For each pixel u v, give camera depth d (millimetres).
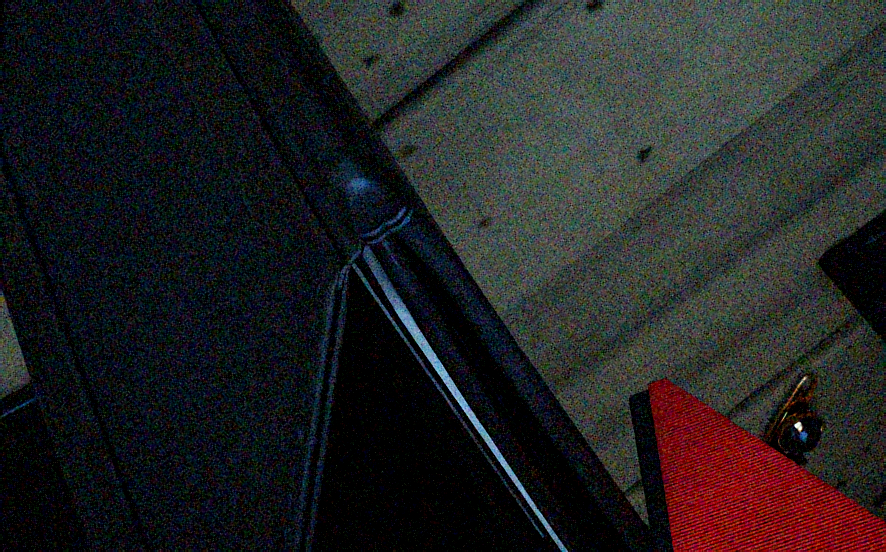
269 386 130
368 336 254
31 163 208
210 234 143
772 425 333
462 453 234
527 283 292
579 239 291
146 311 165
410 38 256
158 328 161
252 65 128
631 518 141
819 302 321
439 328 122
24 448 257
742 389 327
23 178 213
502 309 294
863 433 347
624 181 287
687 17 272
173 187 152
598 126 279
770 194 301
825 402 337
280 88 120
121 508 179
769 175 298
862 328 330
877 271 306
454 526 229
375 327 254
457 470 233
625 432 322
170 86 150
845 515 137
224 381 143
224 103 134
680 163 289
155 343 163
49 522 246
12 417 262
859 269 307
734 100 286
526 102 271
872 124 300
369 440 239
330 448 240
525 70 267
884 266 306
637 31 271
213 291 144
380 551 226
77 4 179
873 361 336
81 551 241
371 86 258
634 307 305
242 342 138
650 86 278
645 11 269
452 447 236
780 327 321
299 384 124
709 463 148
